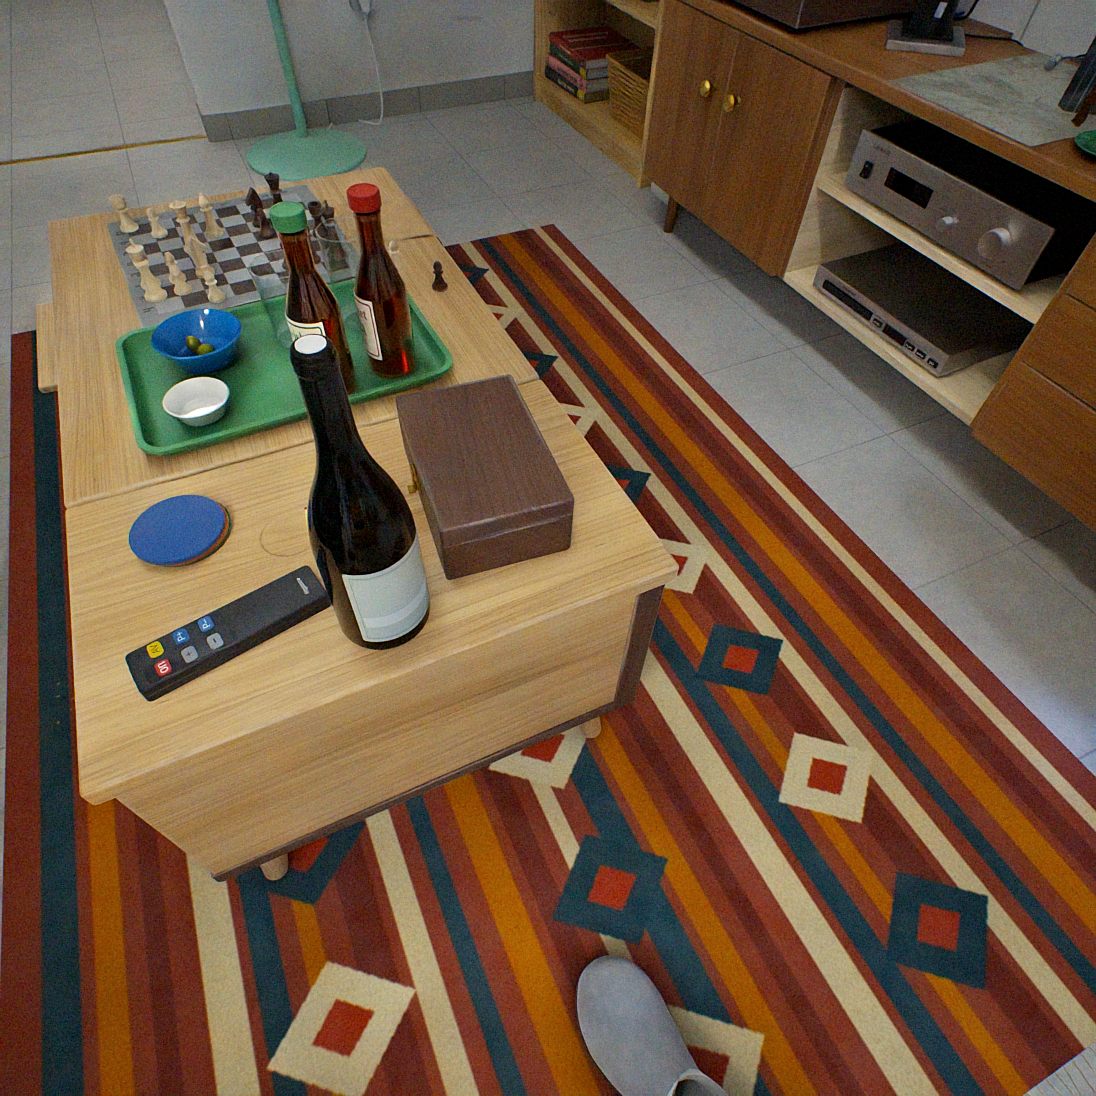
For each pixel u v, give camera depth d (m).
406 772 0.790
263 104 2.322
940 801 0.975
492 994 0.822
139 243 1.063
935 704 1.069
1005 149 1.051
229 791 0.652
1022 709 1.066
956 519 1.316
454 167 2.251
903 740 1.031
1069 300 1.037
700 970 0.841
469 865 0.911
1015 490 1.367
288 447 0.798
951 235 1.205
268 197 1.167
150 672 0.588
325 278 1.011
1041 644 1.145
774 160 1.469
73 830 0.932
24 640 1.114
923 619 1.167
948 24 1.283
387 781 0.785
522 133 2.432
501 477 0.663
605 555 0.701
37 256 1.857
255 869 0.904
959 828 0.952
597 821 0.949
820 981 0.836
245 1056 0.782
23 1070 0.773
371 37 2.318
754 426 1.476
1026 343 1.132
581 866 0.912
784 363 1.617
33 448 1.391
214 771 0.617
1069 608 1.191
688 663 1.106
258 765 0.641
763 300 1.785
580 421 1.471
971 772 1.002
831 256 1.594
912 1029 0.808
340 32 2.273
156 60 2.815
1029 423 1.150
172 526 0.696
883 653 1.124
